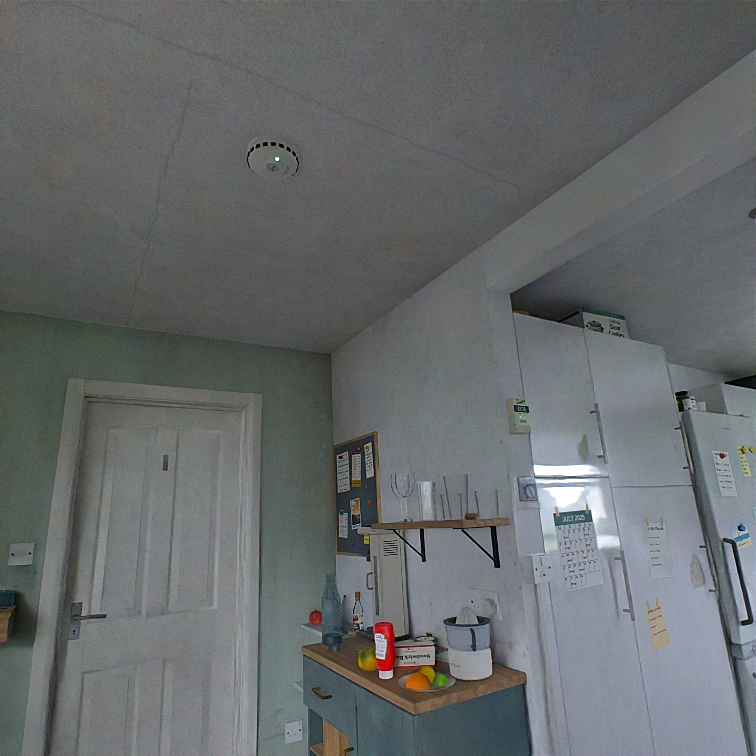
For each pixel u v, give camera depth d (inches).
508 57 43.56
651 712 67.13
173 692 87.46
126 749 82.01
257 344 110.24
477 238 72.35
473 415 71.98
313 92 46.25
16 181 55.70
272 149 50.96
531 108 49.28
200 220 64.83
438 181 59.57
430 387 82.06
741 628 79.62
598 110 49.86
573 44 42.55
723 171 48.88
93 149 51.69
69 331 91.82
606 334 85.98
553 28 41.04
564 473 71.08
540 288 89.59
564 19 40.30
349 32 40.63
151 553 91.60
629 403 83.91
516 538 62.44
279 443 106.62
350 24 39.96
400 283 85.14
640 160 52.52
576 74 45.57
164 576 91.64
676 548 79.77
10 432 83.07
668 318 106.91
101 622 84.95
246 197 60.75
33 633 77.46
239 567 97.44
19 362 86.45
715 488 86.82
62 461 85.20
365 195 61.51
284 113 48.48
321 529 106.15
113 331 95.74
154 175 56.07
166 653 88.46
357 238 70.87
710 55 44.05
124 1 37.17
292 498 104.78
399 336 92.37
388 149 53.97
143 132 49.85
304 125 50.10
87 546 86.85
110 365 93.84
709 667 76.02
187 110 47.50
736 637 79.35
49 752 76.78
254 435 103.65
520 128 51.83
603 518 72.74
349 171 57.11
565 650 62.42
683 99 48.86
